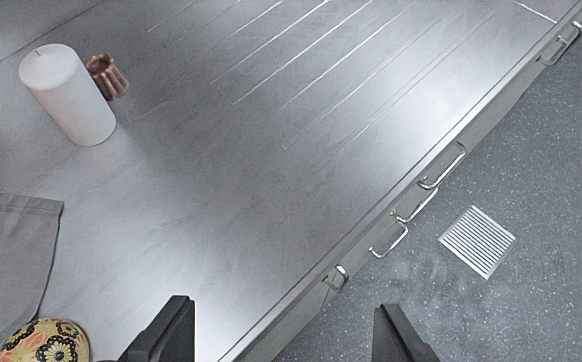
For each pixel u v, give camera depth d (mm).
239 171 536
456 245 1401
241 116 577
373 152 543
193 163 544
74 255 489
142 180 534
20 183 538
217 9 682
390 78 601
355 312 1312
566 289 1322
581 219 1432
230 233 496
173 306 122
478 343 1255
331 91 593
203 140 560
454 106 573
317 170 529
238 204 514
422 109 573
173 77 615
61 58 462
